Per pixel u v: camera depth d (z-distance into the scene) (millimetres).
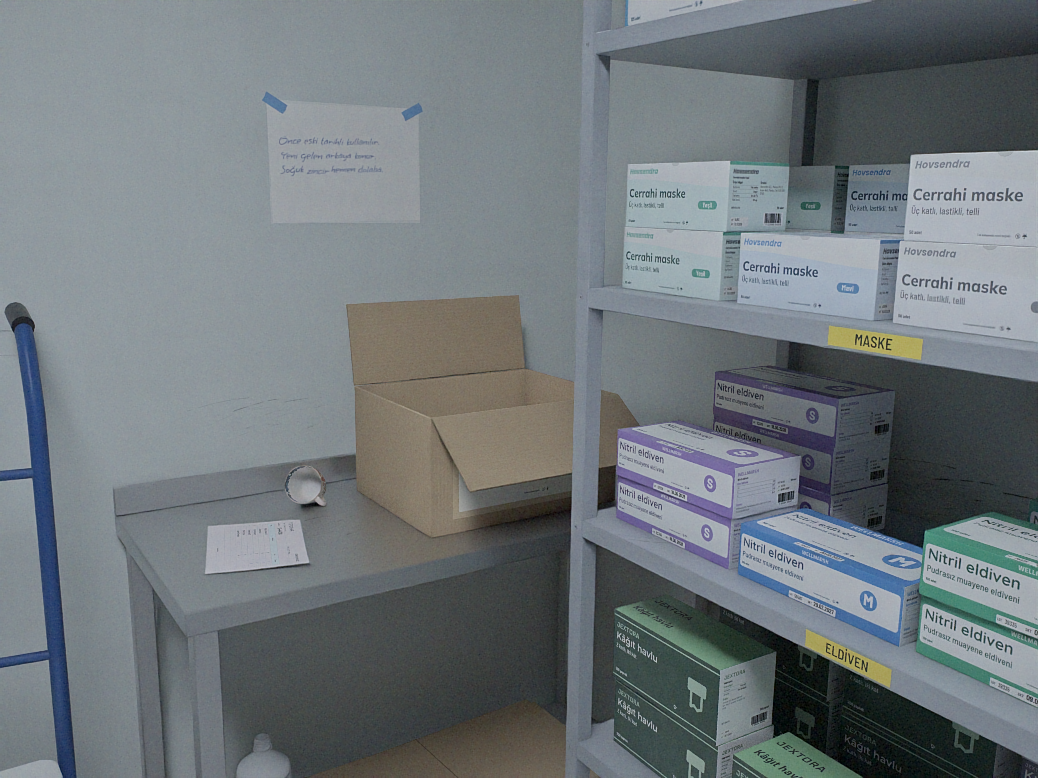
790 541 1133
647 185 1287
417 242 1891
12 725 1630
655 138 1879
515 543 1540
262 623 1849
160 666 1753
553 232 2063
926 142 1394
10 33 1459
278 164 1714
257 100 1676
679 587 1948
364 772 1891
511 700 2221
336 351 1837
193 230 1654
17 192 1500
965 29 1062
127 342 1627
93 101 1536
